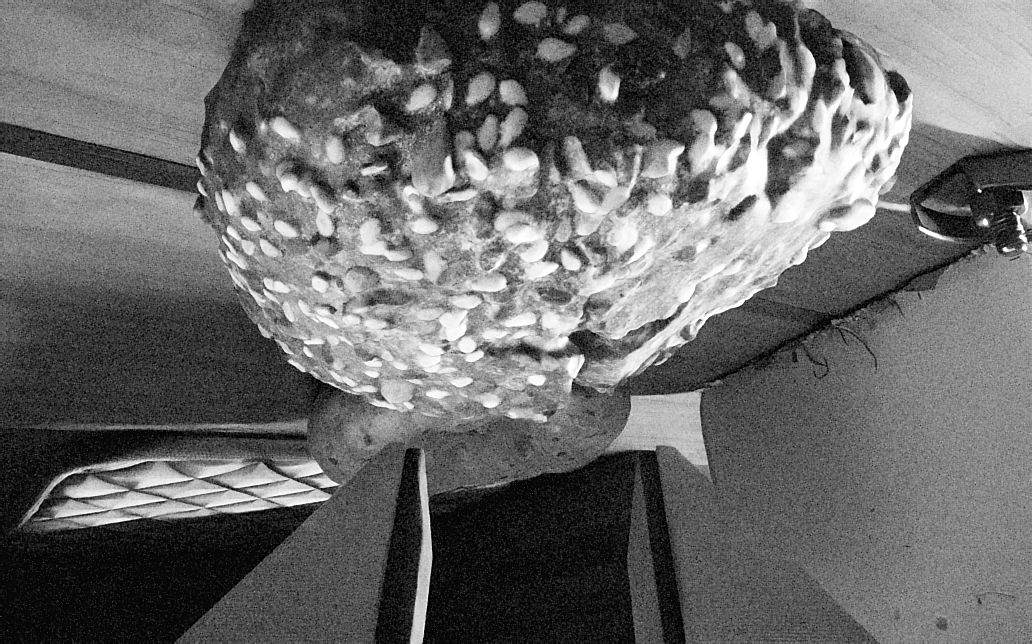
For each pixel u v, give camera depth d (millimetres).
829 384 266
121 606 503
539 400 143
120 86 128
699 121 110
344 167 106
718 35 111
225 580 543
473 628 481
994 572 220
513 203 109
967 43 144
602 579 412
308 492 347
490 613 472
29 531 351
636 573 102
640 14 108
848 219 136
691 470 97
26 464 304
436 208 109
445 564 509
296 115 104
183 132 140
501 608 465
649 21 108
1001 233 186
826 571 264
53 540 372
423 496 102
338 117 103
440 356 131
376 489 95
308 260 116
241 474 306
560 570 434
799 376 277
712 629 79
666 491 94
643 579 96
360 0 100
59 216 158
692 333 157
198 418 279
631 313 130
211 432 296
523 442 256
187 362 233
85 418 265
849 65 121
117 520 350
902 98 131
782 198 124
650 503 94
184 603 524
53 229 162
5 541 370
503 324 124
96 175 148
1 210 154
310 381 260
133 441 276
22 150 140
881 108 127
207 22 118
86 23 115
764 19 113
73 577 493
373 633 81
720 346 278
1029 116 168
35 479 293
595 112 106
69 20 115
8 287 181
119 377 237
